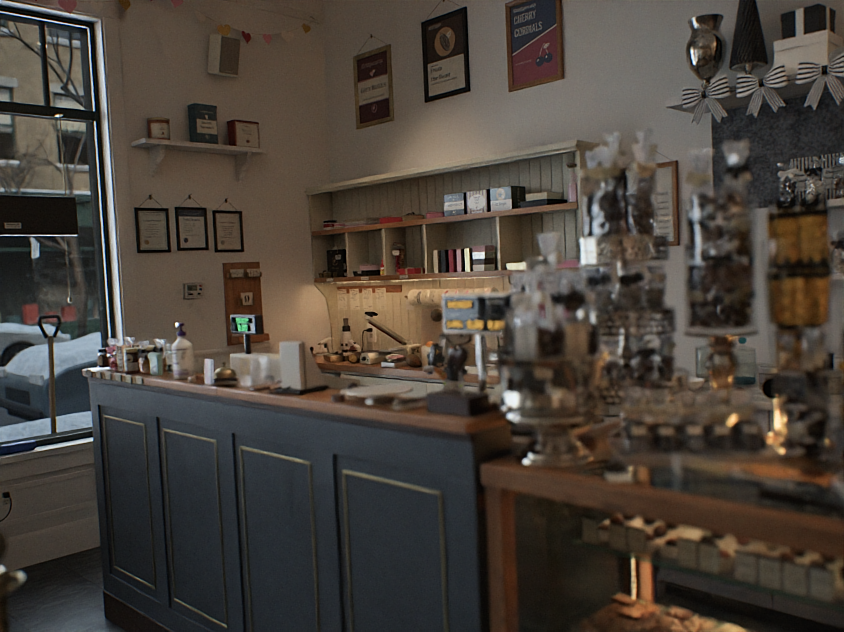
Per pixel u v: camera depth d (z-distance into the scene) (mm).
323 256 5503
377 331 5314
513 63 4357
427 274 4667
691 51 3406
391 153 5108
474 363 4327
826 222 1784
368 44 5183
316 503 2315
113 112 4454
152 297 4648
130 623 3280
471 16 4550
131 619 3270
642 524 2088
